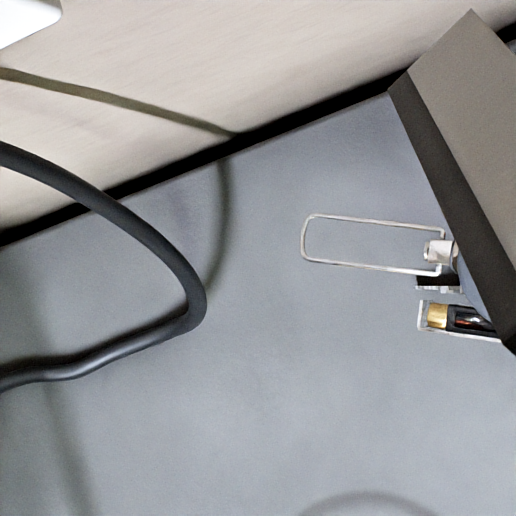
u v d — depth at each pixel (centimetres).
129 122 38.8
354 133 40.5
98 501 44.1
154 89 36.3
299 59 37.4
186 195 43.0
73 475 44.6
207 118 40.9
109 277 44.2
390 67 41.1
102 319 44.3
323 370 40.7
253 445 41.6
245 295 41.9
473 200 5.0
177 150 43.8
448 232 39.0
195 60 34.8
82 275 44.7
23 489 45.5
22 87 32.9
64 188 32.1
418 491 39.2
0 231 48.1
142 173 45.5
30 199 44.6
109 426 44.0
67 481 44.7
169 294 43.2
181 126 40.9
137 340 43.0
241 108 40.8
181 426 42.8
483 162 5.2
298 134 41.3
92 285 44.5
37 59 31.2
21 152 30.6
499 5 37.8
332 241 40.7
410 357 39.4
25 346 45.7
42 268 45.5
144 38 31.9
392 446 39.6
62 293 45.0
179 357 42.9
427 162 5.8
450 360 38.9
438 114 6.1
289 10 33.0
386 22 36.3
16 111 34.7
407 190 39.7
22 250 45.9
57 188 32.1
